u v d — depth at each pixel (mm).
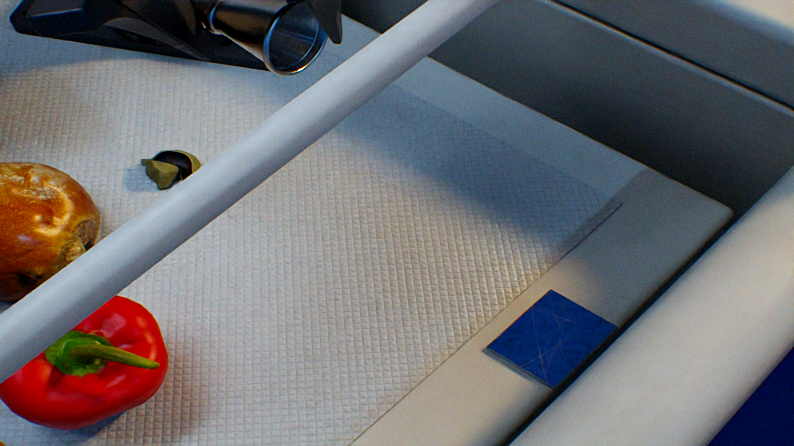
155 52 660
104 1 330
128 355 432
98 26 321
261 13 400
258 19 400
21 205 513
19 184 520
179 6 401
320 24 390
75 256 525
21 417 452
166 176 583
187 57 658
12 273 510
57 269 520
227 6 414
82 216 534
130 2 350
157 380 458
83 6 314
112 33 660
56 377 445
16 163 537
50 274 519
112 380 447
